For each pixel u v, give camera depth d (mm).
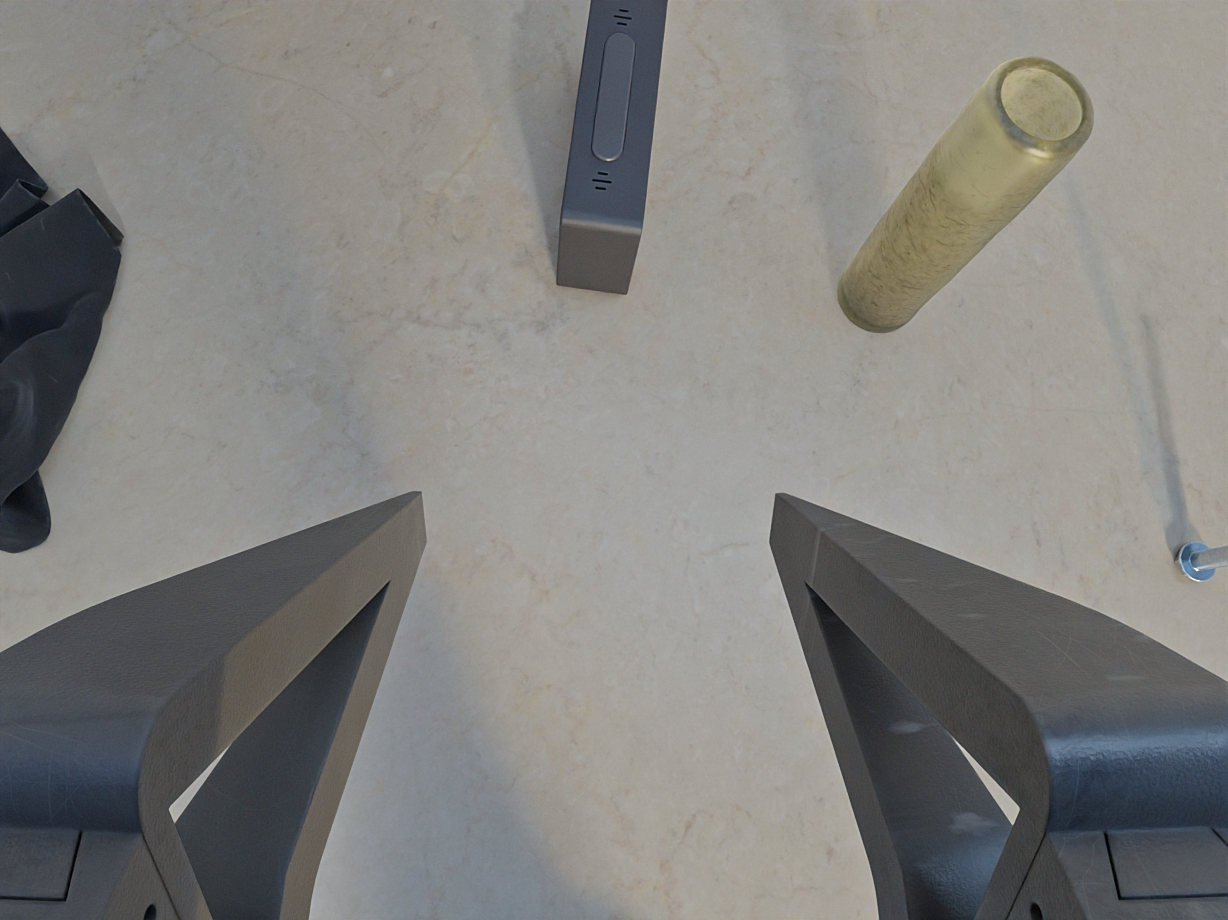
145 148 409
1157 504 410
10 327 376
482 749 357
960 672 84
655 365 405
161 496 371
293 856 100
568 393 398
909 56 460
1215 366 431
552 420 394
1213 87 475
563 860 349
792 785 364
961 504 401
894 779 108
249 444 379
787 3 462
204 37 427
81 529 364
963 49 465
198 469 375
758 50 453
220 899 98
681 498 390
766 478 396
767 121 442
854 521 126
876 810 106
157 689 74
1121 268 440
